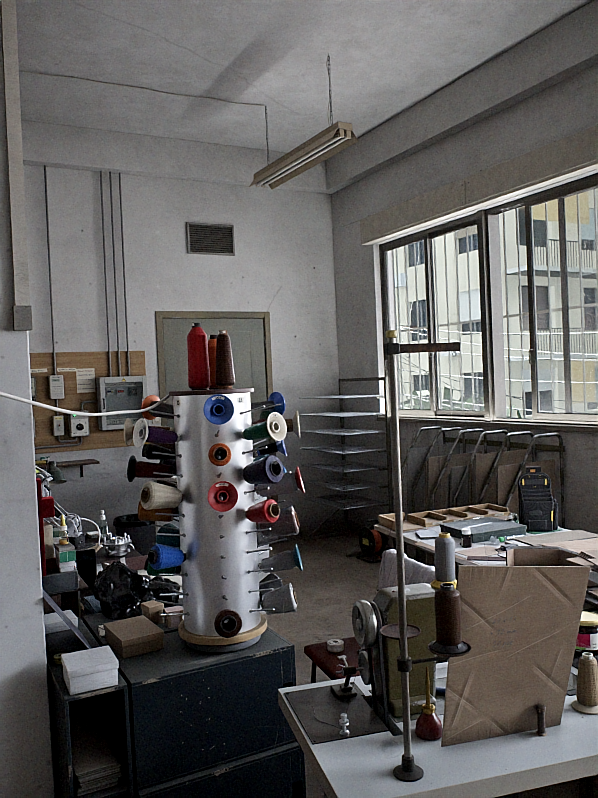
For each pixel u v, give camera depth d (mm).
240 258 6556
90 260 5912
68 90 5038
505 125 4919
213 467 1866
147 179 6139
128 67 4720
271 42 4462
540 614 1475
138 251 6104
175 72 4831
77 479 5866
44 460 5605
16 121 1741
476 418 5425
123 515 5966
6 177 1751
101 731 1904
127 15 4052
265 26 4255
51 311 5730
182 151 6163
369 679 1692
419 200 5655
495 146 5015
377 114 5779
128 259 6063
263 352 6673
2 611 1749
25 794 1774
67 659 1733
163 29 4234
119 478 6031
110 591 2230
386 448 6279
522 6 4139
